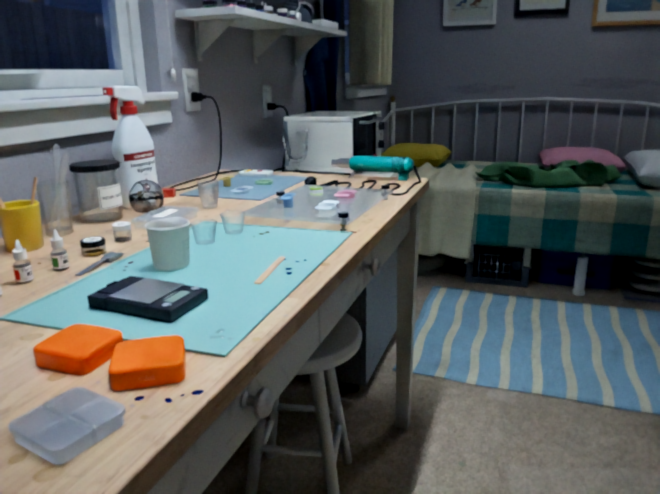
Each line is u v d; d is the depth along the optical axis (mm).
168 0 1362
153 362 482
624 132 3182
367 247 909
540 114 3313
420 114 3562
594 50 3114
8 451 397
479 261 3082
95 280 739
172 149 1434
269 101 1934
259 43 1777
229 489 1399
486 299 2557
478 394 1802
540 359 2005
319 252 842
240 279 734
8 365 521
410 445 1558
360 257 873
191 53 1475
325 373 1357
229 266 786
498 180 2727
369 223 1012
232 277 742
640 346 2081
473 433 1604
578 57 3153
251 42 1784
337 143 1806
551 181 2567
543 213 2475
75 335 534
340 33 2036
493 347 2102
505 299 2552
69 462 385
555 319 2331
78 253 865
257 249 862
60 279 750
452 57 3393
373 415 1702
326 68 2333
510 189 2530
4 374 504
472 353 2060
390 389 1843
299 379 1915
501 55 3293
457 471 1449
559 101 3255
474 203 2565
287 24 1609
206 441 532
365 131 2031
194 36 1481
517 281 2702
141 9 1324
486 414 1694
